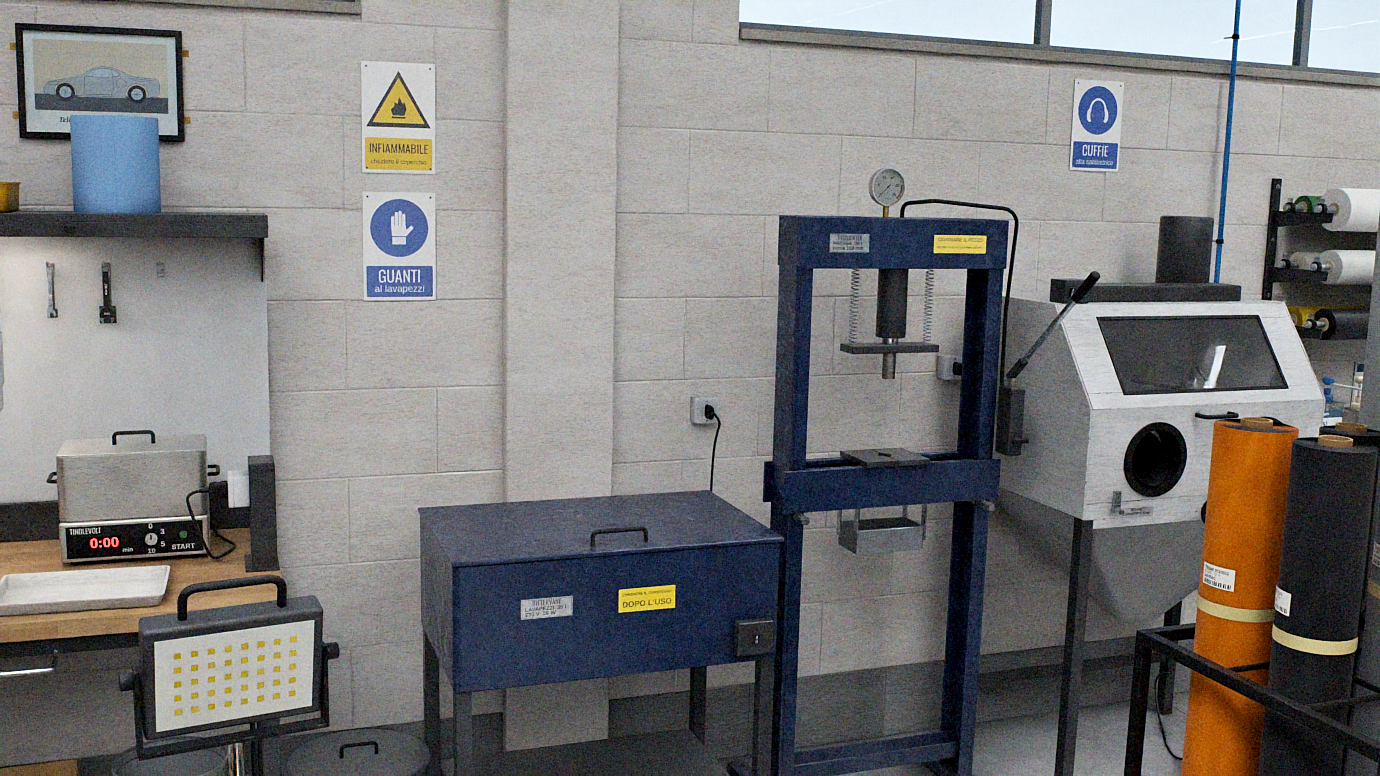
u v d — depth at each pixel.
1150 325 4.353
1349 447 2.178
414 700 3.784
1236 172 4.527
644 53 3.725
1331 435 2.226
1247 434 2.315
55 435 3.253
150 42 3.266
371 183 3.518
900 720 4.387
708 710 4.126
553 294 3.680
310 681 1.654
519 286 3.642
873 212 4.057
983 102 4.133
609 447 3.809
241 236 3.131
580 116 3.628
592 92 3.629
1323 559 2.173
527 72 3.558
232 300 3.352
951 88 4.085
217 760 3.183
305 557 3.611
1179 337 4.403
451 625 3.122
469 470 3.737
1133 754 2.515
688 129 3.810
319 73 3.428
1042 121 4.220
